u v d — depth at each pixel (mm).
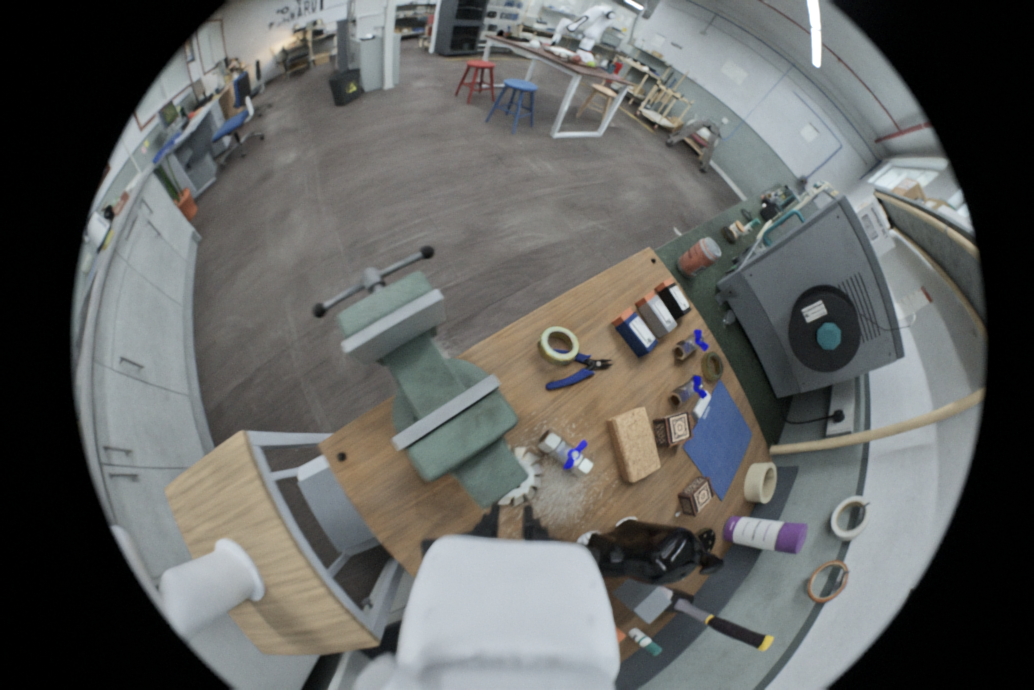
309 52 1414
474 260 1349
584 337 440
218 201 946
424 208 1379
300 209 1162
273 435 319
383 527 271
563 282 1448
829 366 345
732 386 511
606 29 3062
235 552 141
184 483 135
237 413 754
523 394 384
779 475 439
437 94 1914
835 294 310
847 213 216
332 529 600
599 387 419
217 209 933
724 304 625
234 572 106
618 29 2942
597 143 2159
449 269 1297
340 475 278
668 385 458
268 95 1472
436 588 81
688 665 165
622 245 1684
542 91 2444
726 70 1740
